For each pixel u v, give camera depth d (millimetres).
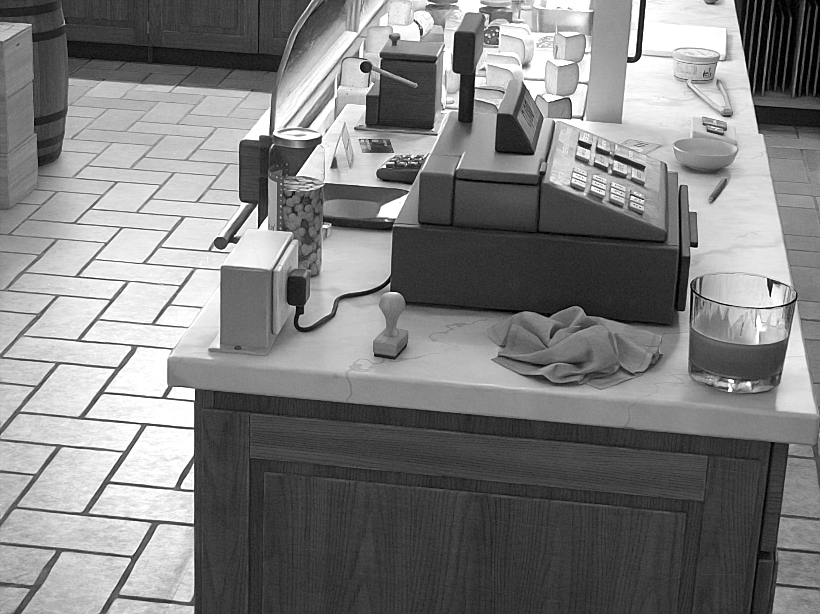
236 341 2152
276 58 7494
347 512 2178
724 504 2104
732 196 2841
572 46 4098
